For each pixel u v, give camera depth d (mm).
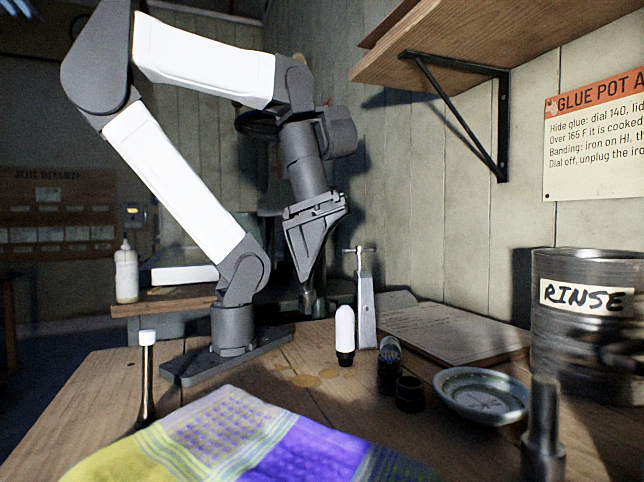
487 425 321
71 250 3677
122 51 387
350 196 1295
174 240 2465
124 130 403
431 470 235
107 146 3796
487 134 689
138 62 409
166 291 1273
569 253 466
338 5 1337
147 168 423
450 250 801
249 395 343
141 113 409
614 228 487
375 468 248
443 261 826
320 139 543
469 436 310
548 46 543
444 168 812
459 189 767
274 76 479
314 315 722
